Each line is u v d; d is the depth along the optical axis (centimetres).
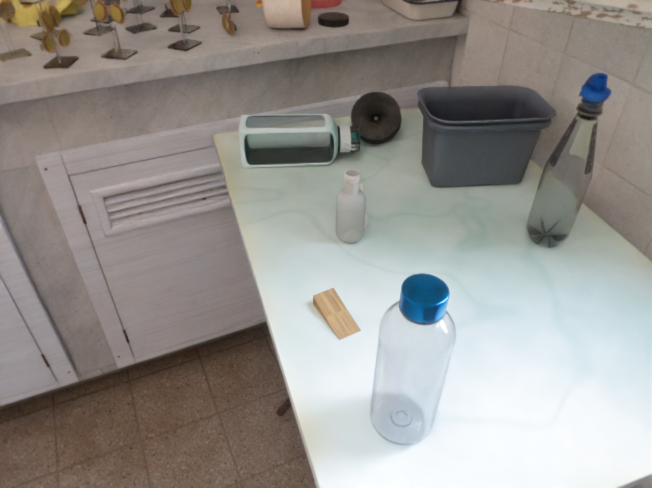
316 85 111.7
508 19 102.7
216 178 112.1
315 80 110.9
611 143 88.5
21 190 98.2
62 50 94.7
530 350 62.4
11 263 103.5
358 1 122.3
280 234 79.3
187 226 116.5
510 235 79.9
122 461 128.4
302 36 101.5
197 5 118.4
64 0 107.5
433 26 110.3
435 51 119.4
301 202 86.0
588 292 70.3
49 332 117.5
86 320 122.9
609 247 77.9
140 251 115.1
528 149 85.7
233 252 126.7
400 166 95.4
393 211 84.4
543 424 54.6
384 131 98.0
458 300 68.9
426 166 91.8
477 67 115.0
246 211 83.8
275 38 100.4
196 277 126.4
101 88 89.5
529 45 99.6
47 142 94.8
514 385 58.5
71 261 111.9
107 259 112.7
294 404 56.3
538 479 49.9
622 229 91.0
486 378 59.2
